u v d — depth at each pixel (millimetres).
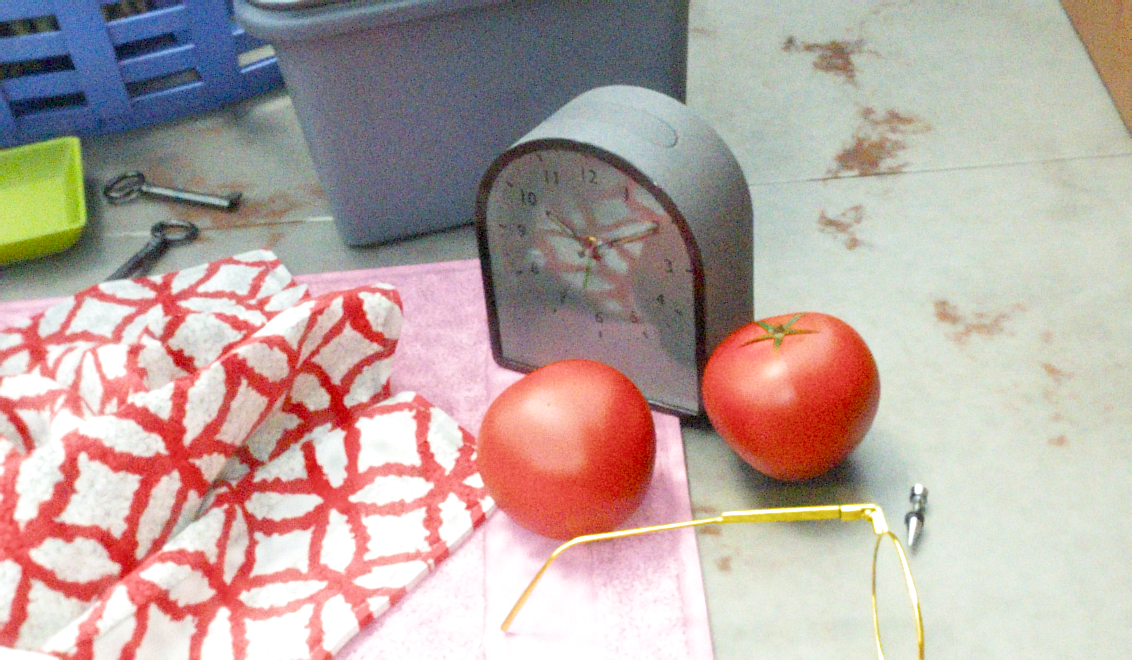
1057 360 638
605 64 708
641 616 546
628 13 693
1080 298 667
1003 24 855
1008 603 542
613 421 551
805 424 559
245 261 731
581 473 543
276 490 594
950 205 728
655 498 590
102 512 534
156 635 535
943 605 544
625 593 555
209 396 554
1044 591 545
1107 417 609
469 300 697
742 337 587
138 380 589
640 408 564
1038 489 583
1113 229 703
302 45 666
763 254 711
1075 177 737
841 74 829
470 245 738
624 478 550
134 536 543
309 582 566
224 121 849
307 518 590
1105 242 696
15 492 523
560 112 605
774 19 883
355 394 628
